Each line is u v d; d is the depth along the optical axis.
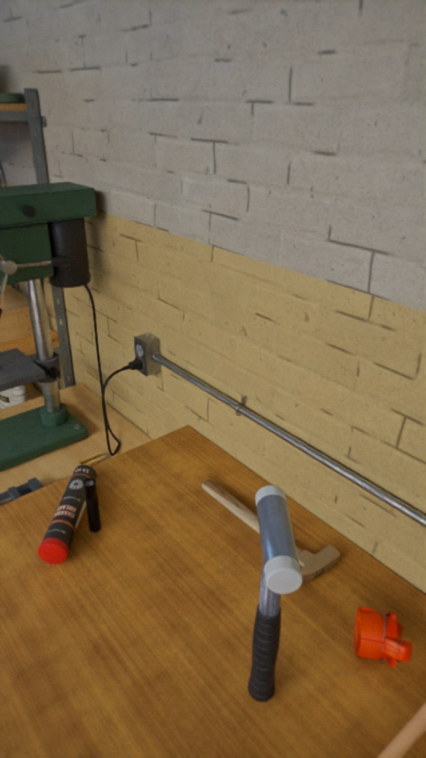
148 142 1.166
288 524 0.615
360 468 0.958
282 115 0.860
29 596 0.905
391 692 0.766
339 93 0.769
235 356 1.150
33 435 1.539
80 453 1.522
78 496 1.063
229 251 1.063
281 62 0.831
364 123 0.752
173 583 0.934
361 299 0.846
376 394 0.880
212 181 1.040
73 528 1.002
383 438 0.896
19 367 1.439
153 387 1.491
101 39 1.189
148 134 1.157
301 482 1.102
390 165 0.740
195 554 0.994
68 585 0.927
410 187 0.727
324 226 0.860
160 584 0.931
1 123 1.780
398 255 0.772
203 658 0.809
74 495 1.061
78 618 0.868
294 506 1.116
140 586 0.927
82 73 1.293
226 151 0.985
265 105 0.881
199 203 1.091
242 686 0.771
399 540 0.936
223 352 1.181
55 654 0.811
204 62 0.961
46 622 0.861
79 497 1.063
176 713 0.735
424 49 0.659
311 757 0.688
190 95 1.016
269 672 0.723
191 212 1.121
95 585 0.928
